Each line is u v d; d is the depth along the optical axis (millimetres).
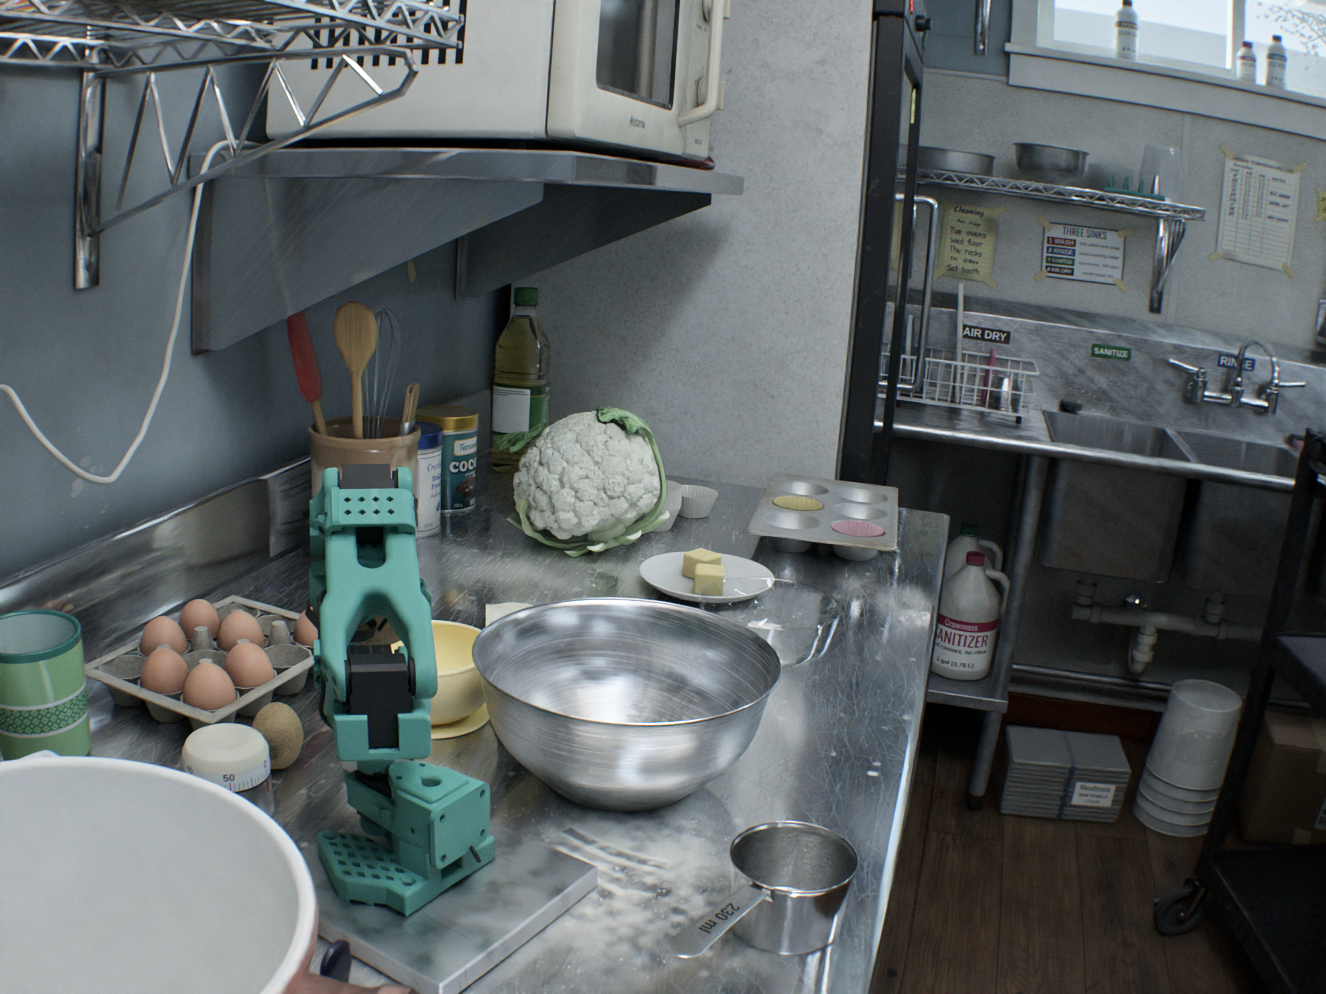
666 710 896
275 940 347
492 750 861
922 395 2640
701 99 1324
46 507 927
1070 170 2368
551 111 958
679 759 727
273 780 781
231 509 1152
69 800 360
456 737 877
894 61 1550
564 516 1268
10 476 875
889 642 1126
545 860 689
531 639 883
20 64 779
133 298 1005
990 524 2847
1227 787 1877
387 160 977
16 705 698
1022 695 2916
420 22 763
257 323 1092
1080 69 2485
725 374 1746
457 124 986
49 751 681
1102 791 2395
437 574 1237
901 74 1555
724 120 1648
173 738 821
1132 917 2043
